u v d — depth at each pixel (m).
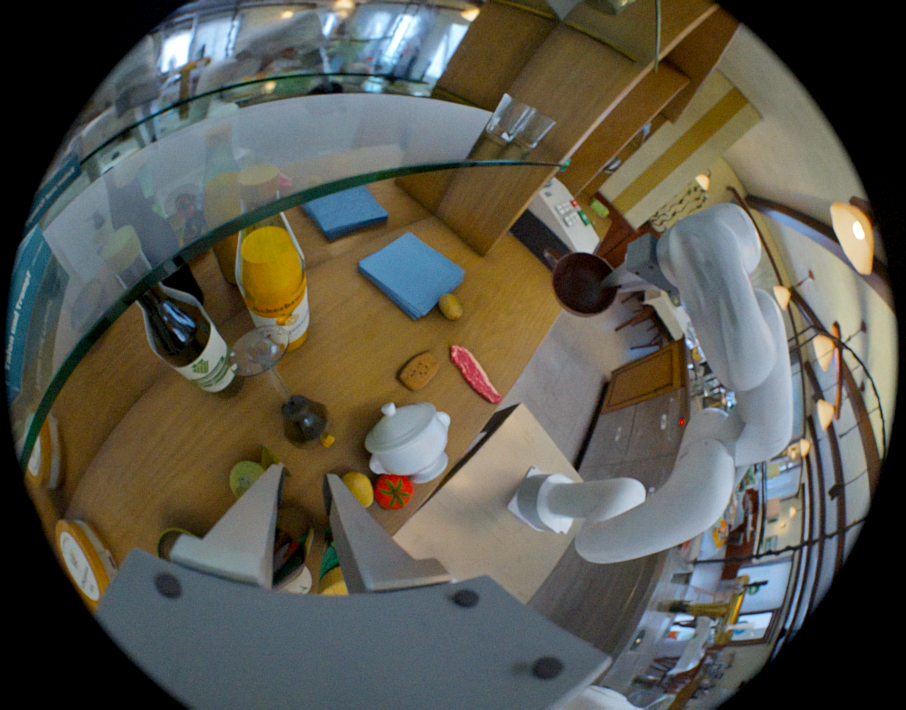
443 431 0.333
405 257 0.518
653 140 1.020
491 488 0.513
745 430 0.148
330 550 0.173
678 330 2.047
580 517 0.387
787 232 0.845
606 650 0.356
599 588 0.661
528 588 0.432
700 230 0.122
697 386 1.200
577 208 0.833
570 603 0.686
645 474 1.002
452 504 0.467
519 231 0.758
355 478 0.305
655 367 1.571
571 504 0.404
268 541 0.055
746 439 0.144
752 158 0.698
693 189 1.937
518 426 0.606
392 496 0.315
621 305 3.062
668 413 1.160
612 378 2.009
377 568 0.053
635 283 0.310
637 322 2.901
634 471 1.084
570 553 0.963
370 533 0.078
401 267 0.503
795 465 1.669
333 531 0.093
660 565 0.529
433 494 0.465
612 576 0.670
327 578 0.118
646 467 1.031
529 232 0.740
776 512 0.311
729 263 0.108
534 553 0.480
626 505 0.298
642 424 1.301
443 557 0.410
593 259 0.372
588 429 1.835
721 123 0.521
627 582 0.589
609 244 1.799
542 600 0.799
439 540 0.424
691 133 0.768
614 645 0.357
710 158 0.790
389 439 0.298
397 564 0.057
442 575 0.056
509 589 0.418
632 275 0.276
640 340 2.945
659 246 0.215
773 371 0.108
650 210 1.403
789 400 0.097
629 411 1.504
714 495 0.126
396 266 0.499
